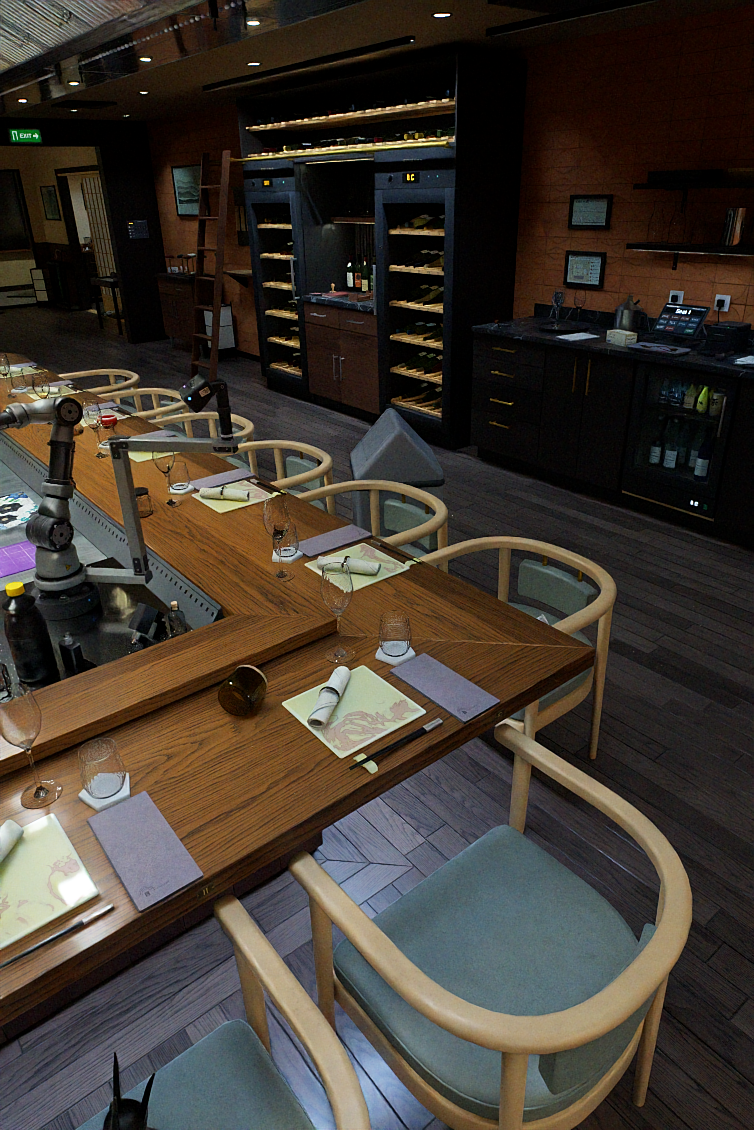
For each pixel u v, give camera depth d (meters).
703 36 3.774
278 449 3.462
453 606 1.896
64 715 1.467
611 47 4.155
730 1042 1.653
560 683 1.664
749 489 3.680
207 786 1.345
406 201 4.920
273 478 4.937
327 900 1.226
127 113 7.738
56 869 1.173
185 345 9.252
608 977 1.328
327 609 1.898
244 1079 1.190
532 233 4.934
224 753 1.423
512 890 1.495
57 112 7.462
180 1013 1.742
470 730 1.499
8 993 1.006
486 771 2.433
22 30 2.410
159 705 1.535
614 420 4.172
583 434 4.367
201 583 1.945
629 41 4.068
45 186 11.814
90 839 1.241
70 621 1.934
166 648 1.673
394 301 5.463
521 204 4.933
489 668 1.650
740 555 3.772
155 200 8.996
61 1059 1.656
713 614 3.270
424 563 2.115
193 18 1.948
